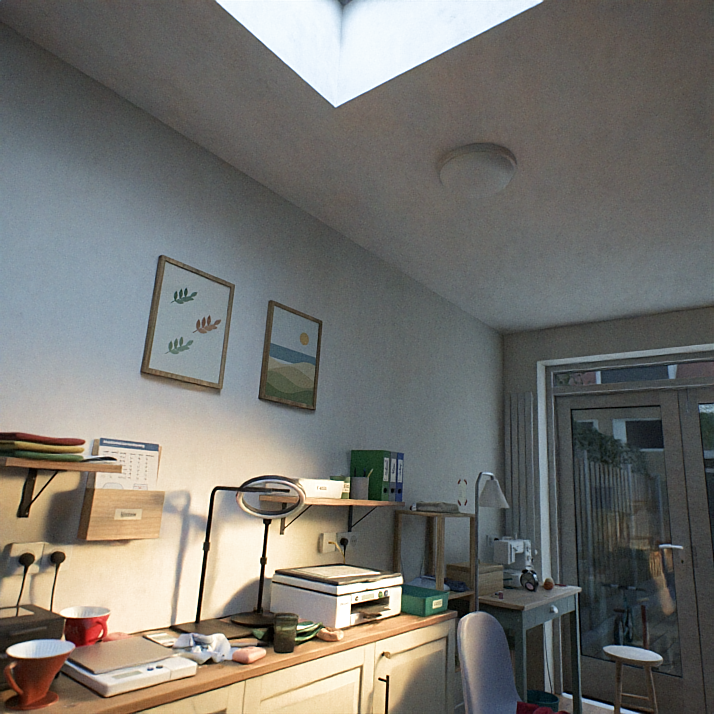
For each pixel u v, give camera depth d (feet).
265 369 7.472
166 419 6.275
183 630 5.794
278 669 5.111
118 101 6.229
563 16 4.899
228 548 6.762
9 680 3.638
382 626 6.624
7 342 5.055
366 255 9.828
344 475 8.070
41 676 3.797
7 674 3.616
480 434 12.730
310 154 7.145
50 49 5.635
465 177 7.005
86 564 5.399
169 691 4.202
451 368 11.943
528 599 9.958
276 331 7.751
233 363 7.141
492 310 12.643
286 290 8.083
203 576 6.216
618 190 7.544
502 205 8.106
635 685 11.568
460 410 12.064
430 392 11.108
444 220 8.648
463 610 10.053
